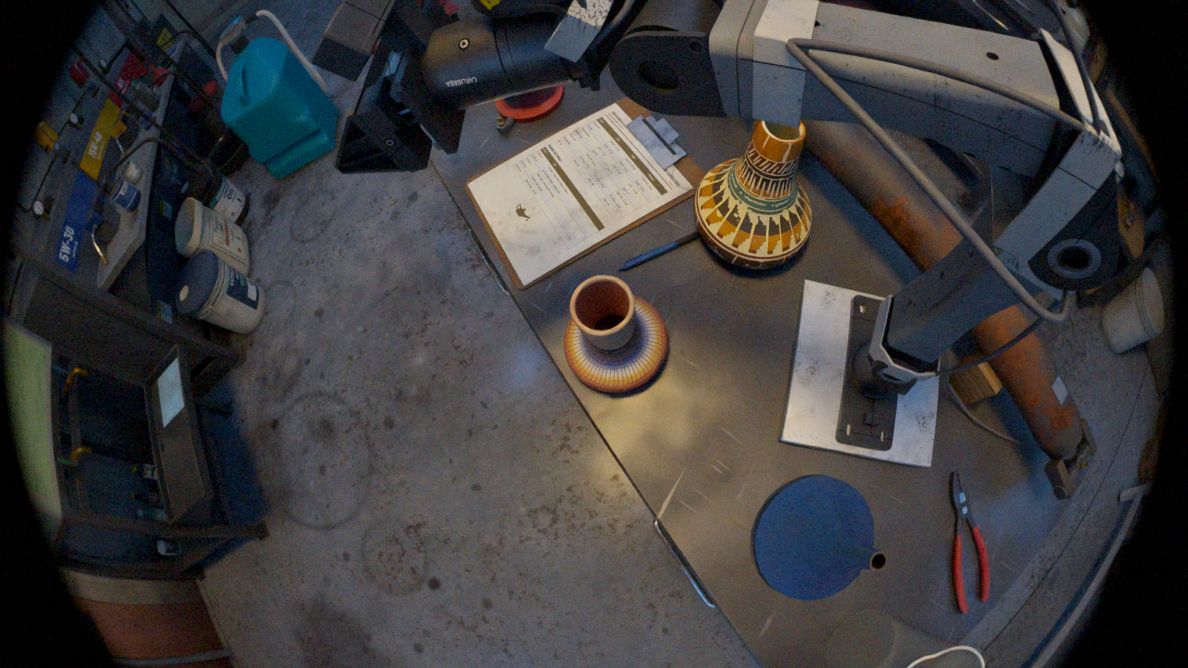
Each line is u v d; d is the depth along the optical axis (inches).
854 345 20.11
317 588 54.71
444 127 11.21
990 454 17.79
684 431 21.33
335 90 91.57
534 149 28.08
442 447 59.32
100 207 41.91
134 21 44.28
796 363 20.73
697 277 23.75
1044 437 14.43
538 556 52.78
